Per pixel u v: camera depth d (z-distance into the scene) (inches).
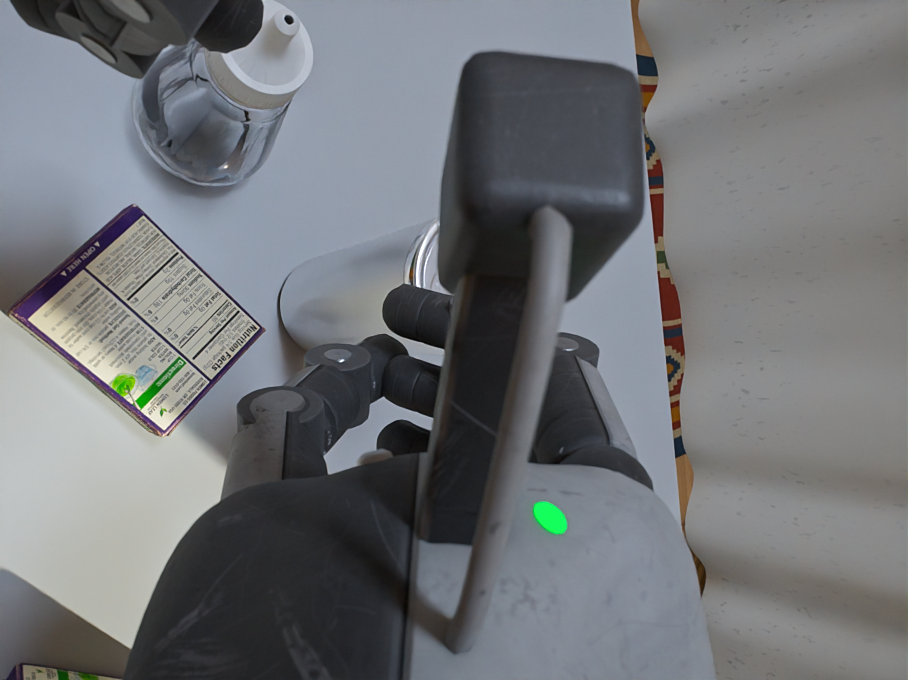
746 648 21.47
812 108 18.08
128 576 13.46
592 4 20.89
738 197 20.11
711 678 4.01
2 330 12.42
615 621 3.69
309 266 14.37
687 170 21.65
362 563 3.43
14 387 12.50
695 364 22.45
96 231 13.31
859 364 18.12
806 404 19.08
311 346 14.78
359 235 16.40
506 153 2.42
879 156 16.82
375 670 3.05
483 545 2.59
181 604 3.82
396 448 8.46
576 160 2.45
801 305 19.28
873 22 16.44
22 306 11.59
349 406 7.50
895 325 17.29
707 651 4.08
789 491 20.12
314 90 15.87
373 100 16.70
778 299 19.83
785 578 20.07
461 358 3.09
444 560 3.39
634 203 2.45
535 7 19.63
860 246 17.50
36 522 12.63
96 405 13.23
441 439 3.25
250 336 13.82
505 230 2.49
